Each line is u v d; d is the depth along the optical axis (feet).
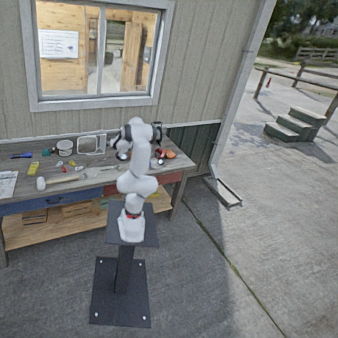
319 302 5.943
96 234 7.171
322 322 5.531
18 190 5.137
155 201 7.803
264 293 6.005
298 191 10.027
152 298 5.644
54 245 6.705
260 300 5.842
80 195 5.735
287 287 6.206
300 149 13.762
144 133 3.929
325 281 6.464
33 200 5.276
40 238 6.146
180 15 6.610
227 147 13.205
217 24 7.197
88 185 5.524
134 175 3.899
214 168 9.929
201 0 6.625
